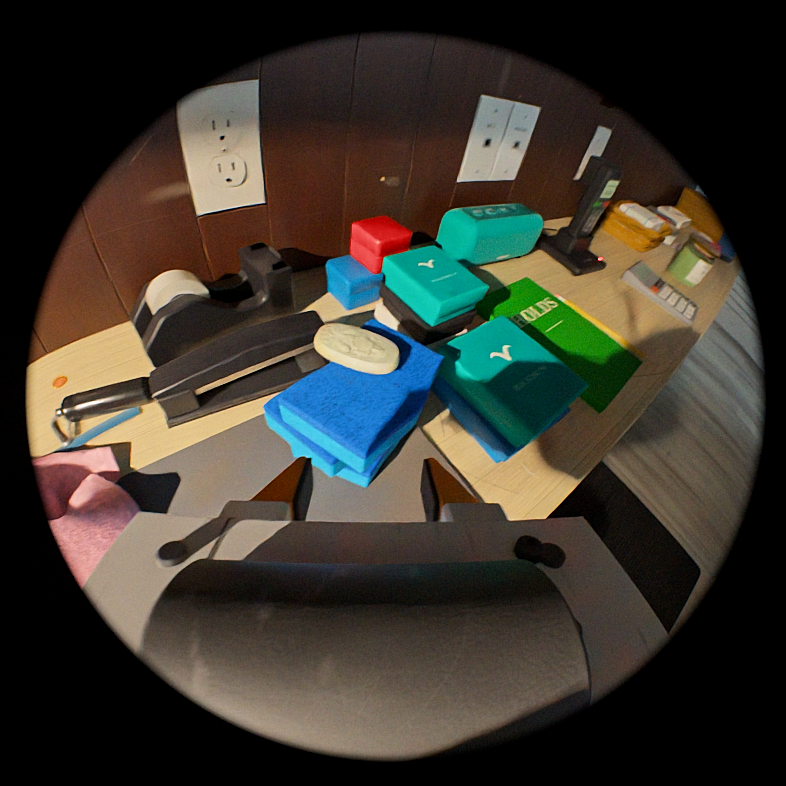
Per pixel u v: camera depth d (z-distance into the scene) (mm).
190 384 234
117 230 242
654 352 430
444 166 405
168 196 251
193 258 306
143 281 290
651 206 896
